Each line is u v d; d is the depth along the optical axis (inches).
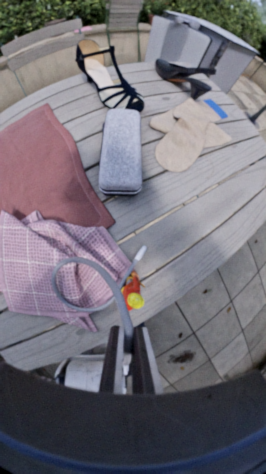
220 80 19.70
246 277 41.13
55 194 8.39
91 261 4.72
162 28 10.97
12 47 6.80
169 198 9.53
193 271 9.24
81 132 9.25
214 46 11.12
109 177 7.35
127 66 10.94
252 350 39.00
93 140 9.30
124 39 31.12
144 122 10.03
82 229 8.11
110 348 2.40
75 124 9.26
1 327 6.87
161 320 36.12
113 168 7.42
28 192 8.23
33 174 8.35
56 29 8.16
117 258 8.52
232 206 10.24
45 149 8.64
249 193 10.71
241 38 37.03
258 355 39.17
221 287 39.46
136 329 3.32
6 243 6.73
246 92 58.50
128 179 7.48
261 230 44.09
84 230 8.09
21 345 6.97
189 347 36.15
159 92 10.78
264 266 42.80
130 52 39.23
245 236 10.15
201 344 36.79
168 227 9.31
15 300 6.66
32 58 11.04
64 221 8.44
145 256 8.93
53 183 8.54
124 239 37.21
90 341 7.85
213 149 10.67
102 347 20.73
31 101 8.99
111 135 7.62
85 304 7.85
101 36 26.57
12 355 6.64
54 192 8.40
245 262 41.60
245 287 40.75
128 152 7.63
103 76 8.50
